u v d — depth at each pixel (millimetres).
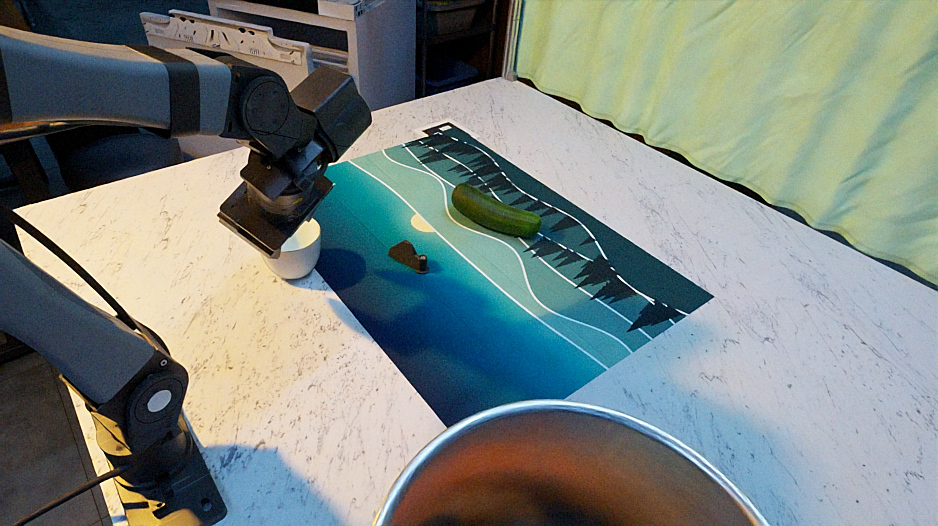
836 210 887
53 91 312
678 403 632
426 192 934
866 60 788
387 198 915
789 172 920
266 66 1683
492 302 741
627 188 979
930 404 650
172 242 802
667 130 1077
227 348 659
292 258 706
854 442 605
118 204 865
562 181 985
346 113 524
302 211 555
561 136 1116
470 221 878
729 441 598
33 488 1373
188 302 713
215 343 664
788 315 753
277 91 436
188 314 697
